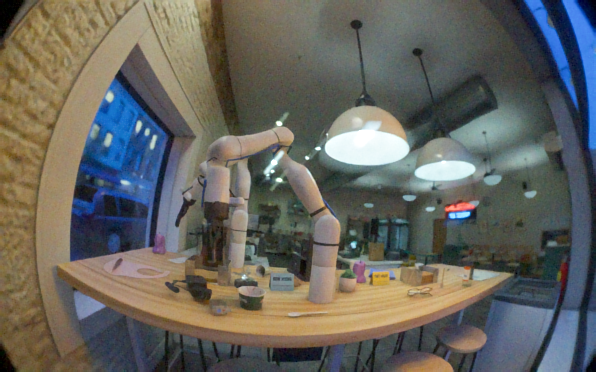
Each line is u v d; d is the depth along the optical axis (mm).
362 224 9167
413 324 465
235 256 1006
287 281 761
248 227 1607
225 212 512
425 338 1585
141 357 525
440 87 2053
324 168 6750
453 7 847
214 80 1901
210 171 519
